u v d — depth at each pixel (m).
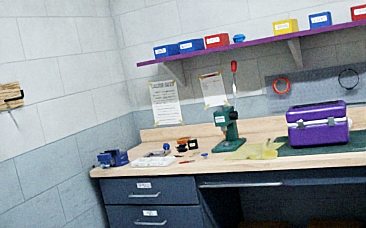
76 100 2.265
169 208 2.068
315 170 1.702
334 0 2.034
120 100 2.652
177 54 2.349
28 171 1.903
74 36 2.301
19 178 1.850
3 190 1.762
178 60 2.462
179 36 2.478
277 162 1.735
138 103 2.728
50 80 2.097
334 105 1.750
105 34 2.573
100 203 2.360
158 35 2.541
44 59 2.071
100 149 2.414
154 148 2.505
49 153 2.039
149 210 2.130
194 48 2.196
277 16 2.186
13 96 1.844
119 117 2.623
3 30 1.847
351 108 2.101
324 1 2.058
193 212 2.007
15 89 1.858
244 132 2.409
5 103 1.799
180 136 2.615
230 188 2.389
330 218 2.311
